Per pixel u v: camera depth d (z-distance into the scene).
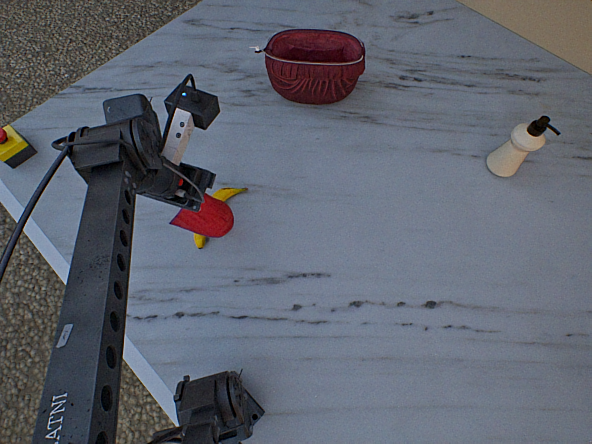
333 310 0.730
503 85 0.960
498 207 0.818
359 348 0.701
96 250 0.284
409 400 0.665
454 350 0.698
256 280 0.756
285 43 0.882
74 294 0.258
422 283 0.751
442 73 0.979
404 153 0.878
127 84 0.973
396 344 0.703
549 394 0.667
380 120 0.918
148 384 0.682
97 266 0.273
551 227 0.798
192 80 0.488
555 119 0.915
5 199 0.841
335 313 0.728
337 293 0.744
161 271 0.766
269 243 0.789
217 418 0.479
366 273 0.760
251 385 0.677
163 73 0.987
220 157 0.878
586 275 0.755
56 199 0.836
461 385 0.674
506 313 0.725
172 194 0.523
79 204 0.830
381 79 0.972
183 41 1.035
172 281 0.757
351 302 0.736
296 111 0.932
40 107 0.944
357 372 0.684
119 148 0.355
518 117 0.918
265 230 0.801
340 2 1.095
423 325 0.717
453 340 0.706
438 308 0.730
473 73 0.978
